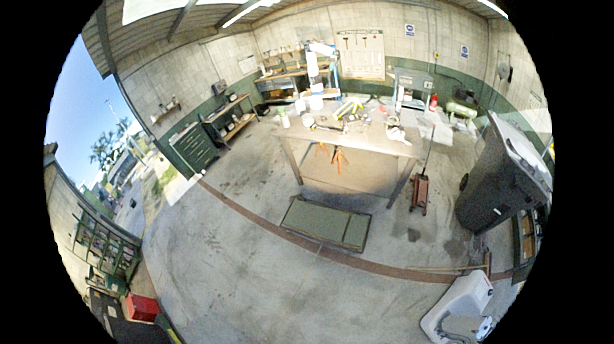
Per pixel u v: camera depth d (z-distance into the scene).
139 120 1.401
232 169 2.428
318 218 1.387
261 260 1.273
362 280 0.930
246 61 3.102
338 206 1.524
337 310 0.786
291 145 2.475
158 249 1.471
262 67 3.348
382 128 0.983
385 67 2.361
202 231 1.646
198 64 2.092
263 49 3.266
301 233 1.410
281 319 0.797
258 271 1.189
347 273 1.018
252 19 2.463
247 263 1.266
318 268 1.118
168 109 1.884
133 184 3.851
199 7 0.943
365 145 0.904
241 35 2.640
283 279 1.098
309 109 1.448
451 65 1.357
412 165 0.824
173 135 2.054
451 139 1.627
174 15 0.773
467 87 1.366
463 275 0.467
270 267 1.206
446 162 1.410
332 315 0.760
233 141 3.145
